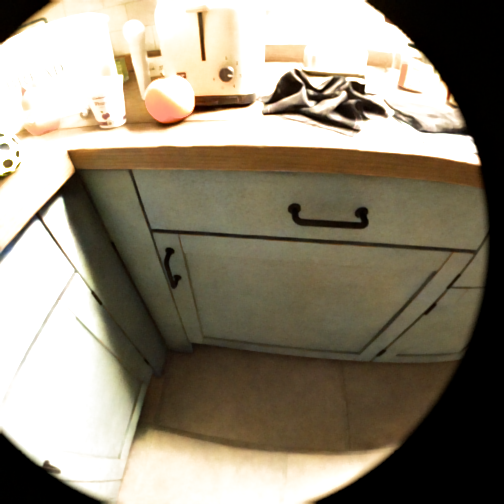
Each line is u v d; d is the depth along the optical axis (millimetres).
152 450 783
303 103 361
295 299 621
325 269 521
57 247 402
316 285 566
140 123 402
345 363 935
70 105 485
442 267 443
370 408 805
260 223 450
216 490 685
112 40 748
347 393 856
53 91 452
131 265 623
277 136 322
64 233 416
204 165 345
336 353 801
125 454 662
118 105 382
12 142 300
